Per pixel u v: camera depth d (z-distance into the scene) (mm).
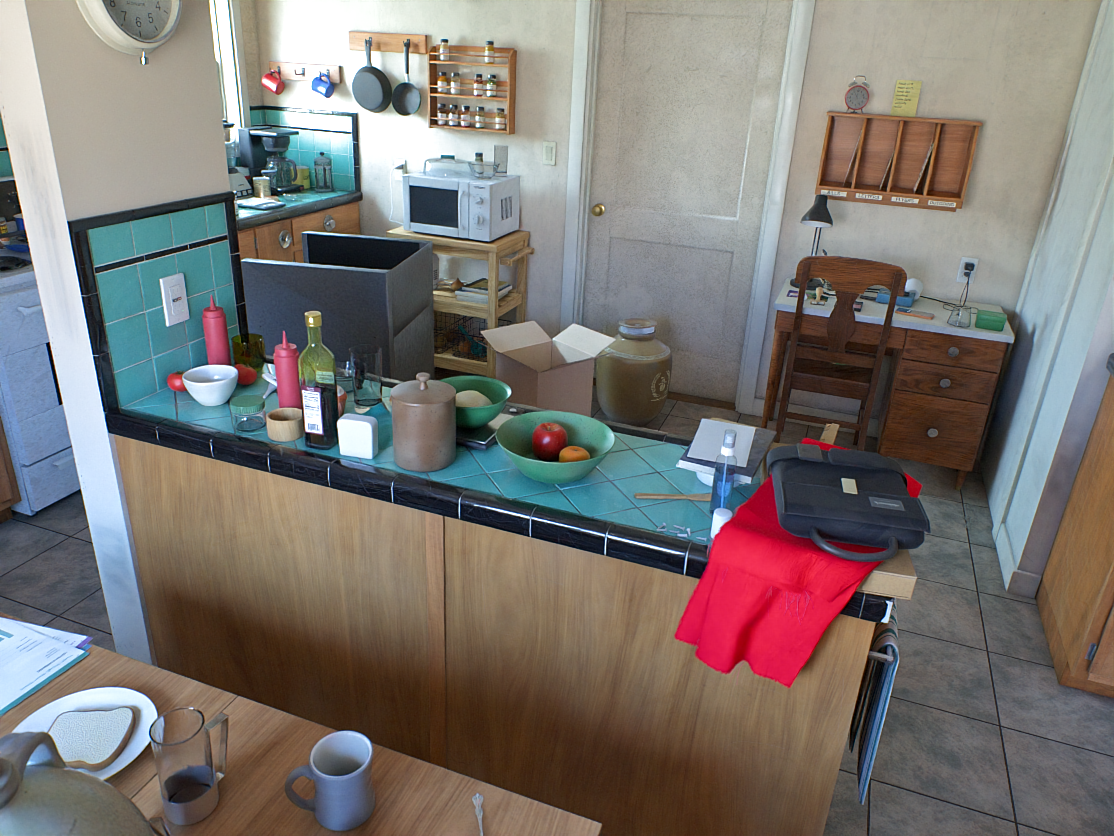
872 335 3470
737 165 3969
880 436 3672
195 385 1820
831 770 1479
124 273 1777
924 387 3472
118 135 1710
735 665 1381
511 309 4579
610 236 4312
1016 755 2224
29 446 2920
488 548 1574
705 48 3831
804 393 4163
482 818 1095
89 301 1704
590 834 1080
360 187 4634
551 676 1636
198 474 1786
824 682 1418
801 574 1288
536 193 4281
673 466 1705
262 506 1752
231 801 1101
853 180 3540
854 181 3540
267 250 4007
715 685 1502
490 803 1117
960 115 3486
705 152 4000
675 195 4126
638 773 1648
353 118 4483
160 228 1847
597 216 4296
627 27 3917
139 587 1996
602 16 3928
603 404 4015
